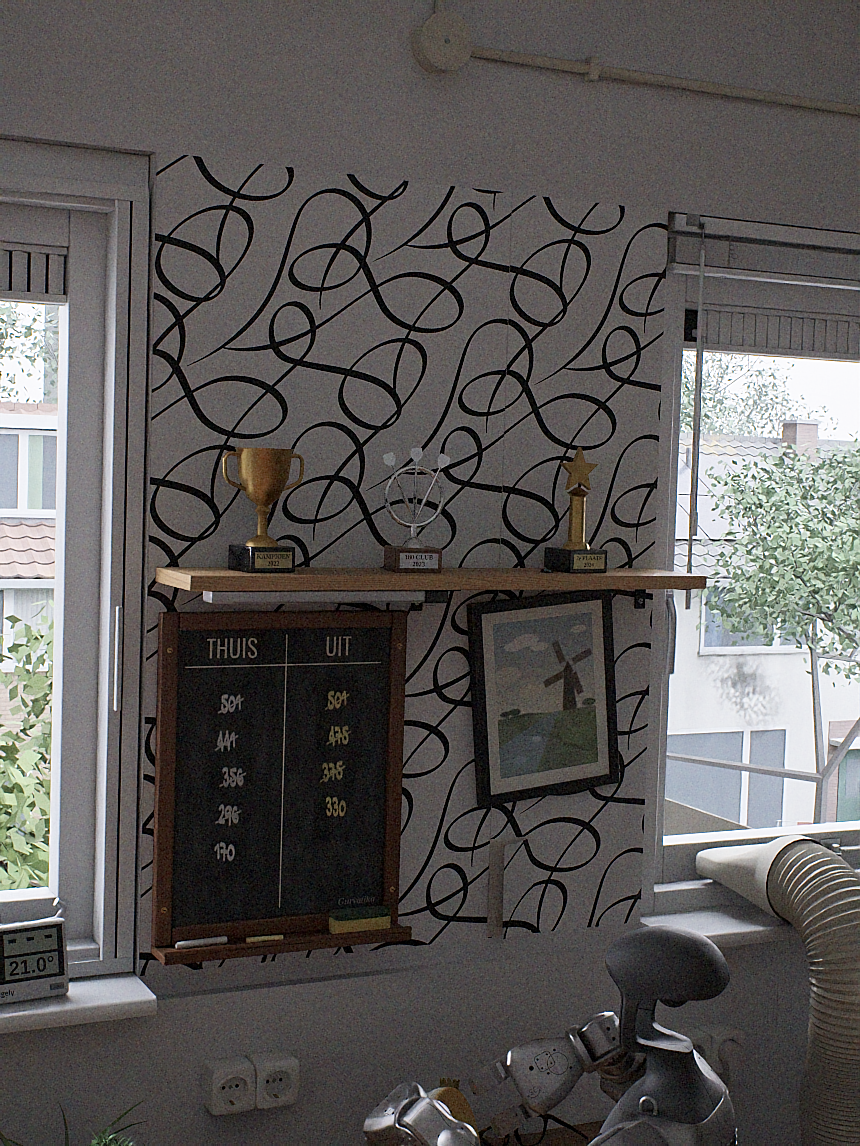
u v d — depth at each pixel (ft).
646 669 8.332
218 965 7.436
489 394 7.840
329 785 7.573
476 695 7.832
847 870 8.218
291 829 7.506
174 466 7.192
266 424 7.363
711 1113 6.189
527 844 8.064
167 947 7.242
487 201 7.767
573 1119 8.242
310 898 7.570
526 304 7.895
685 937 6.202
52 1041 7.062
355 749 7.618
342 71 7.417
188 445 7.214
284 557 7.048
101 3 6.931
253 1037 7.464
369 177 7.500
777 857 8.390
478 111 7.724
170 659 7.175
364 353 7.546
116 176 7.098
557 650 8.033
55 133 6.884
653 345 8.221
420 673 7.779
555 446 8.016
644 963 6.153
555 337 7.976
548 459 8.004
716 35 8.268
